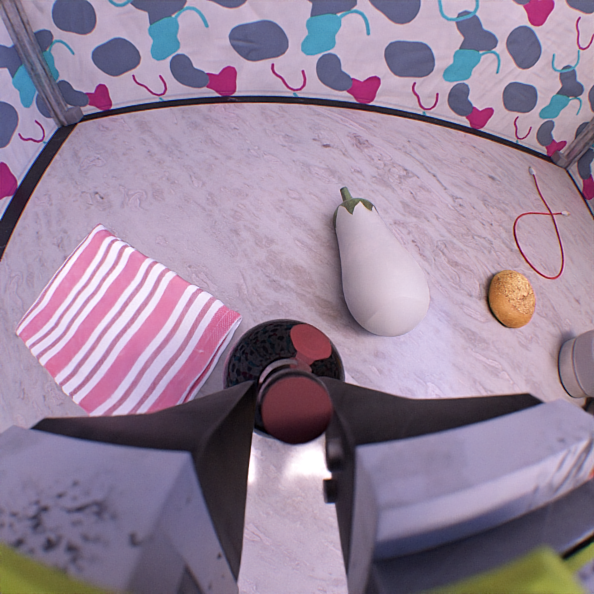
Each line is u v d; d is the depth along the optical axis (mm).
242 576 177
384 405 52
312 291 291
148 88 395
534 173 421
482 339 284
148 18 274
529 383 266
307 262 304
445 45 320
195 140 375
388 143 403
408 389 258
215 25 307
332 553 192
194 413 53
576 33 210
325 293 291
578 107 342
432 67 363
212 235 309
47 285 254
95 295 258
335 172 363
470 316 294
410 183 369
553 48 257
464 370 268
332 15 299
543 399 258
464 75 364
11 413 206
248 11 291
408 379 262
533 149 481
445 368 268
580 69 268
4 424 199
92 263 267
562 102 348
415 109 451
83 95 372
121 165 350
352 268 241
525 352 281
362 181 360
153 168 348
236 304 280
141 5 250
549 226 376
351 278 239
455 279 312
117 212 315
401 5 271
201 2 267
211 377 250
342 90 428
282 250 308
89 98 382
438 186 374
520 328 293
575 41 225
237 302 281
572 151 434
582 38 212
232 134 384
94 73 338
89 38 274
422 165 389
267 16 301
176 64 361
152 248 298
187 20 291
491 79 357
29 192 327
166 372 235
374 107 449
